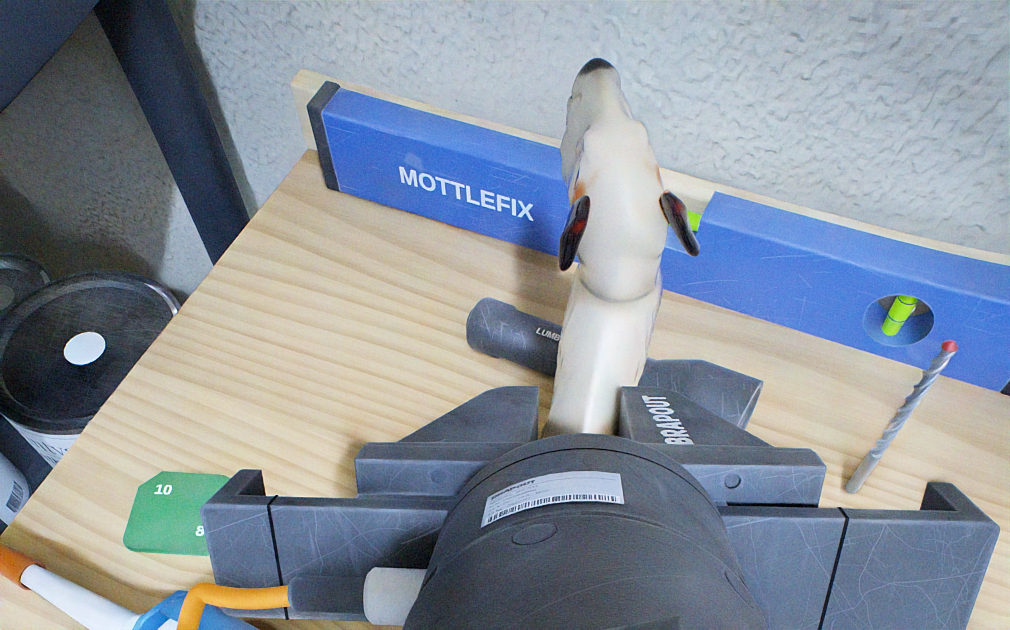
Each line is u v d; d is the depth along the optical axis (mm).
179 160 503
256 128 553
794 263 387
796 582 153
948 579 150
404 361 426
